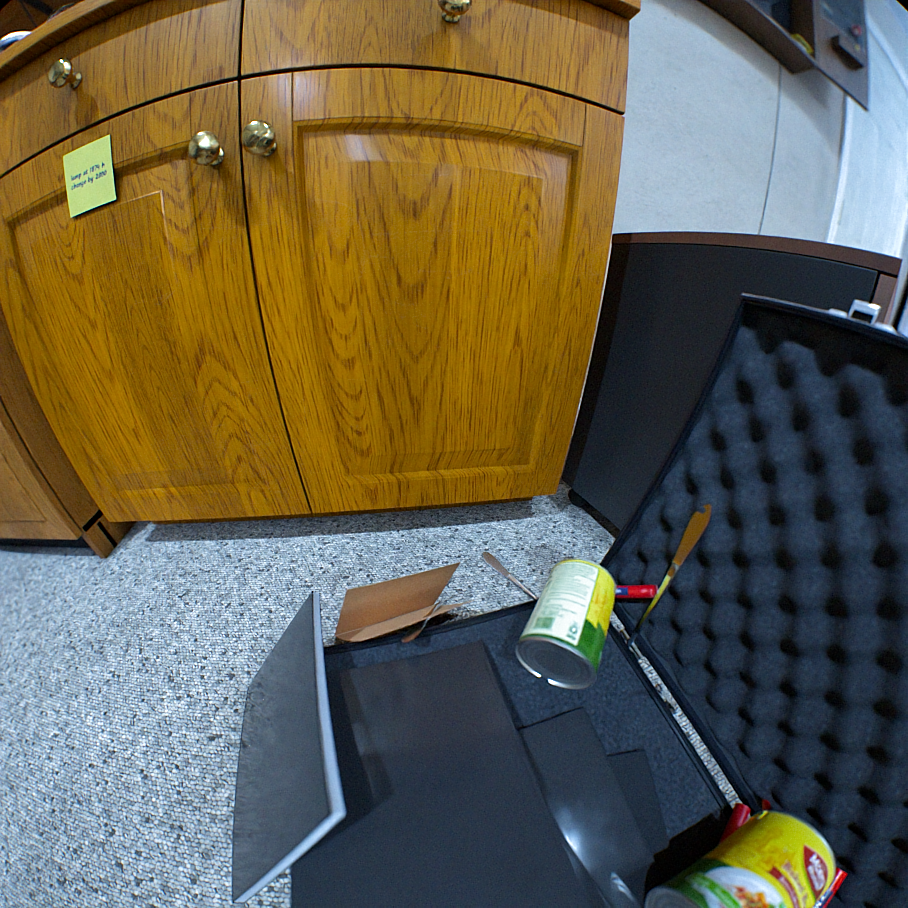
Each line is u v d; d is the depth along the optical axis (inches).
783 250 7.29
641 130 18.14
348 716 7.76
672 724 7.84
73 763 5.84
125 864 3.78
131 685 9.88
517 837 4.75
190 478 15.13
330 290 11.59
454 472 18.17
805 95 12.66
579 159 9.65
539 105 8.19
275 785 5.61
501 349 14.31
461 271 11.98
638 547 11.43
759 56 11.17
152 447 13.39
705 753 9.02
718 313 10.65
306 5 4.50
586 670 8.31
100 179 6.03
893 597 3.39
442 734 7.33
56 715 7.07
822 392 5.32
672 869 4.02
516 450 18.02
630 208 22.62
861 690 3.52
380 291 11.91
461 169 9.56
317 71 6.35
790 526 6.21
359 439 15.79
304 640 9.57
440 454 17.23
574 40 6.39
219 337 11.45
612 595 10.37
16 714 5.90
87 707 8.13
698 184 21.15
